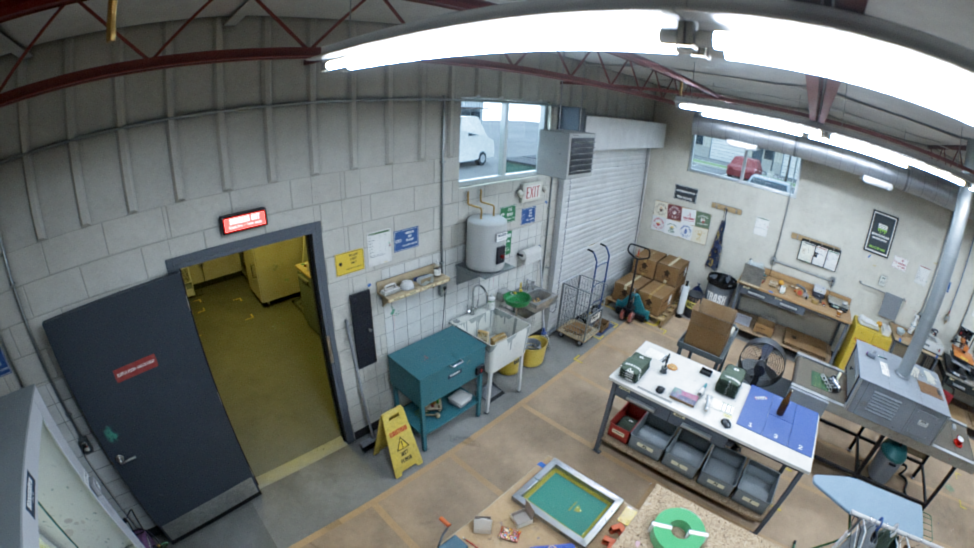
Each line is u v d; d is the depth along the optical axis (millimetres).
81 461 1669
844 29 301
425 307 3683
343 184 2708
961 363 2741
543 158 3434
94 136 1432
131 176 1662
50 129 1215
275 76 2098
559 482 2211
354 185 2775
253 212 2245
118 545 1377
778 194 4957
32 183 1205
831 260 4548
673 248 6438
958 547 1436
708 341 3591
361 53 1181
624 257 6613
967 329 2867
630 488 3112
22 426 802
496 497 3054
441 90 3031
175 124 1758
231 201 2167
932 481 2318
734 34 451
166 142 1762
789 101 3870
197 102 1816
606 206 5604
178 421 2137
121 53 1375
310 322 5160
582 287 5755
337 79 2398
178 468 2167
